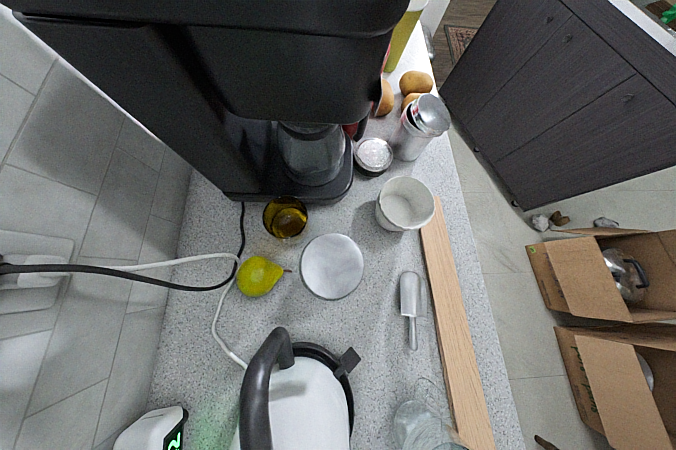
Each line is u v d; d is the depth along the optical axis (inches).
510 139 50.65
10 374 6.79
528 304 49.98
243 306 13.93
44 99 7.76
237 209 15.97
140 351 11.67
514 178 53.09
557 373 45.78
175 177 14.78
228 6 4.31
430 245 15.55
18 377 6.97
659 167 32.25
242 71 6.20
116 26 4.80
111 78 6.06
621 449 36.10
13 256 6.50
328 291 9.52
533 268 52.42
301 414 7.85
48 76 7.89
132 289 11.24
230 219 15.70
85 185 9.07
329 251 10.08
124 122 10.95
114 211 10.33
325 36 5.25
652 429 33.65
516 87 45.70
